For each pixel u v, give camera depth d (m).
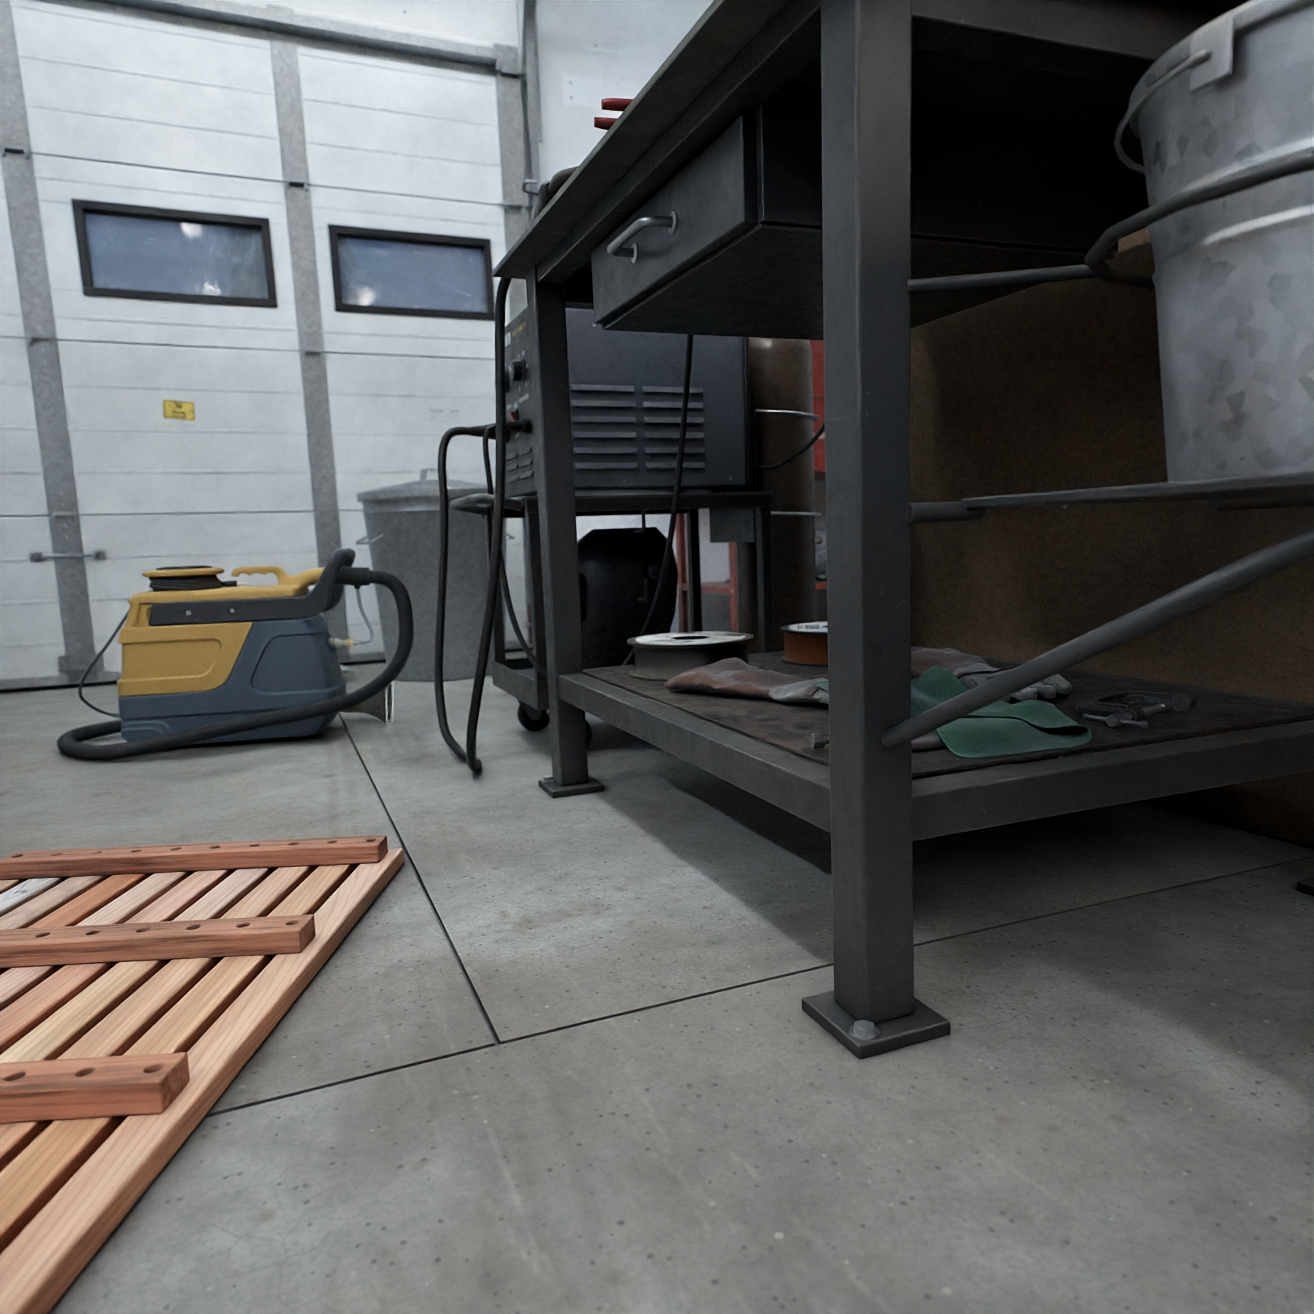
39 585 3.077
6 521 3.029
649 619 1.777
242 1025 0.825
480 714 2.381
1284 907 1.050
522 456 1.908
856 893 0.793
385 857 1.248
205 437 3.210
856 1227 0.593
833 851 0.821
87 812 1.615
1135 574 1.427
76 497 3.089
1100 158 1.079
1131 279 0.745
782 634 2.113
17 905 1.148
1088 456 1.488
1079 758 0.902
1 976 0.946
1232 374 0.601
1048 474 1.565
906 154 0.729
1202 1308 0.529
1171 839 1.278
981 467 1.705
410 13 3.371
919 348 1.835
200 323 3.172
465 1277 0.565
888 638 0.768
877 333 0.735
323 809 1.571
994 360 1.656
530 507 1.761
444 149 3.406
